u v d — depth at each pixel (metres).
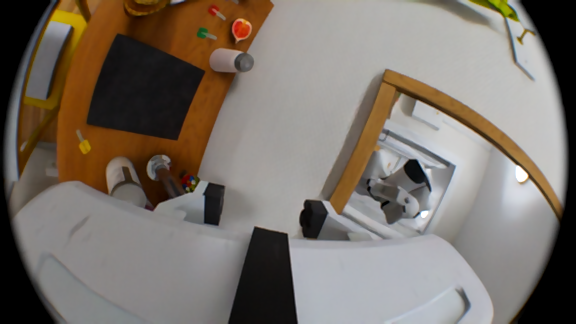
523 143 0.116
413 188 0.241
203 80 0.379
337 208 0.290
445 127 0.216
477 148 0.181
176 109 0.350
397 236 0.245
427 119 0.233
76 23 0.193
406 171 0.249
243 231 0.415
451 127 0.210
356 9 0.304
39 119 0.251
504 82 0.136
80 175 0.205
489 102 0.168
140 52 0.225
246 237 0.055
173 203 0.069
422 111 0.237
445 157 0.215
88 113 0.185
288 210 0.360
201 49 0.333
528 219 0.085
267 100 0.403
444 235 0.202
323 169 0.331
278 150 0.380
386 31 0.274
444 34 0.207
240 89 0.449
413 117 0.245
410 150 0.247
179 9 0.239
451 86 0.214
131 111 0.265
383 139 0.270
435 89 0.214
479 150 0.179
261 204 0.393
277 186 0.376
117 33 0.165
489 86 0.164
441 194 0.215
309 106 0.352
